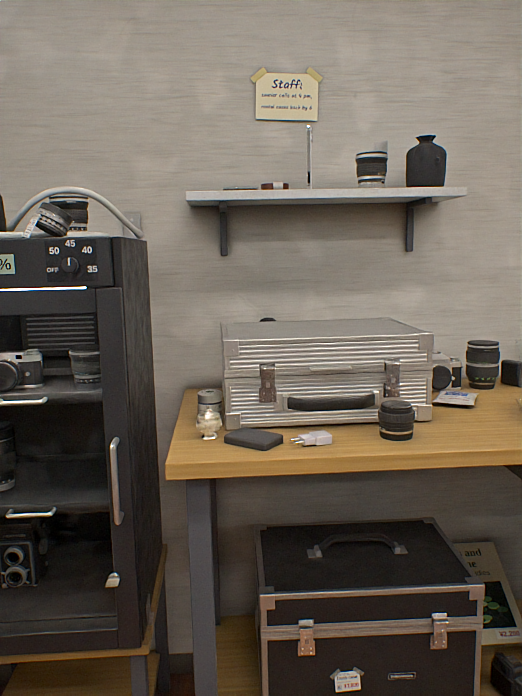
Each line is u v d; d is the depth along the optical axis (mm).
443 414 1211
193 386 1501
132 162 1409
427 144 1337
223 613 1603
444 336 1522
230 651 1436
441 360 1387
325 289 1484
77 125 1388
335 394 1136
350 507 1578
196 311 1473
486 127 1447
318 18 1385
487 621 1449
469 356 1415
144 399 1255
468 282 1504
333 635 1164
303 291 1481
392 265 1485
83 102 1381
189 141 1409
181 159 1415
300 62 1397
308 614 1156
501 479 1593
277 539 1366
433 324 1515
